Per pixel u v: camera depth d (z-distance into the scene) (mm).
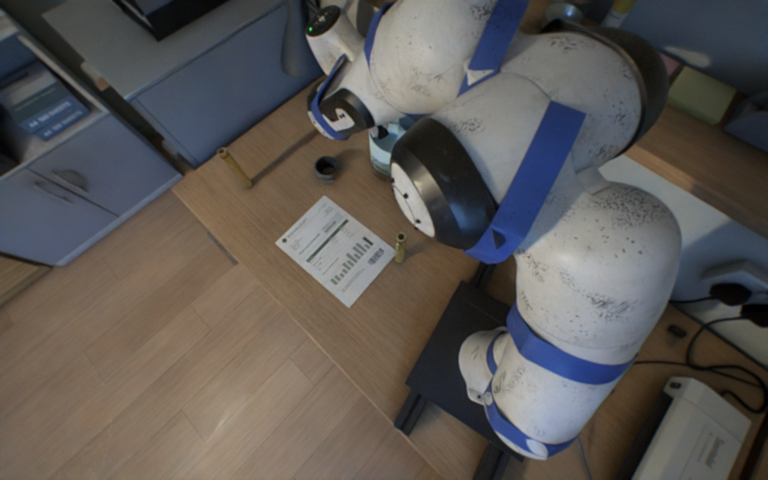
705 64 458
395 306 817
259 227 909
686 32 448
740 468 675
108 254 1675
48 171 1318
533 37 234
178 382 1433
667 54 480
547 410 330
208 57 821
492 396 380
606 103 199
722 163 406
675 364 755
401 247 741
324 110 461
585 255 193
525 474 677
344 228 902
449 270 852
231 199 945
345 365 765
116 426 1369
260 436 1347
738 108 430
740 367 744
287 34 724
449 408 686
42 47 1272
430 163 199
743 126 406
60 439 1354
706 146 416
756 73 428
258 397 1404
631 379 744
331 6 505
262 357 1468
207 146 991
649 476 617
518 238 202
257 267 863
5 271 1467
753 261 608
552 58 209
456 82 239
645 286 190
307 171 979
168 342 1500
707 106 429
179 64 781
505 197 199
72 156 1348
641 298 196
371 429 1351
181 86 817
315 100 493
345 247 880
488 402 385
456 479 675
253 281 1607
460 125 202
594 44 211
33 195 1333
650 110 211
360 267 857
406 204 228
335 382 1423
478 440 702
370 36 311
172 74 783
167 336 1510
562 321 234
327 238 891
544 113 194
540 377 321
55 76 1346
